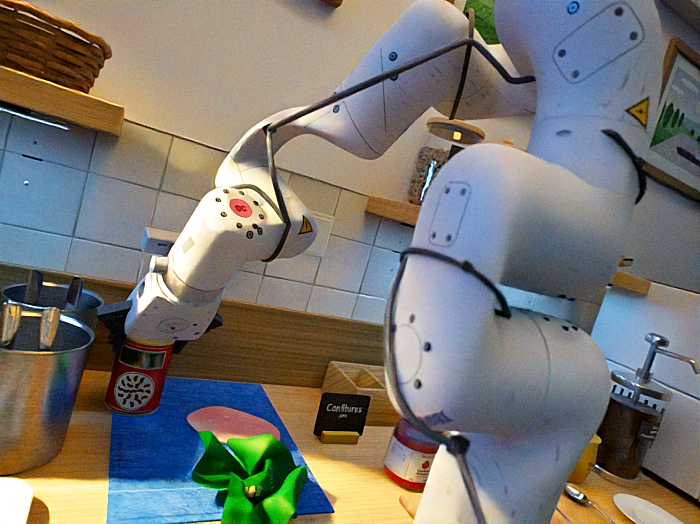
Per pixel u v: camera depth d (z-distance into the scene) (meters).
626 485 0.877
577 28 0.319
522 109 0.478
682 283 1.476
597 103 0.318
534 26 0.341
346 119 0.461
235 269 0.511
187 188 0.744
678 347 0.955
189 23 0.698
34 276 0.551
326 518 0.545
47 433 0.484
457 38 0.421
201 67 0.719
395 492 0.640
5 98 0.449
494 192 0.278
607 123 0.316
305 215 0.537
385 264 0.946
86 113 0.481
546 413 0.306
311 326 0.885
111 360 0.736
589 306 1.278
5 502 0.421
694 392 0.915
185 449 0.593
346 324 0.919
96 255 0.705
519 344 0.297
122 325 0.596
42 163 0.649
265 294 0.844
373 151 0.482
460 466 0.287
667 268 1.420
